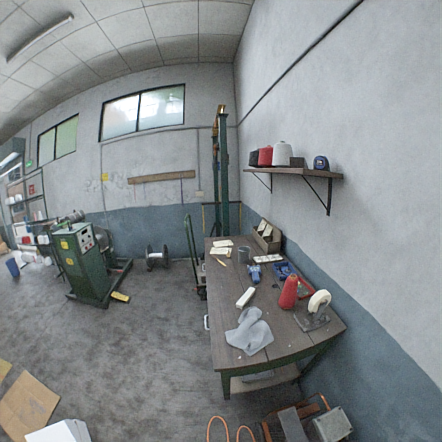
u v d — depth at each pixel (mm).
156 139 2215
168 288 1980
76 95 1598
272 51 721
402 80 122
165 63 1714
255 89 1283
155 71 1800
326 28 225
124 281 2023
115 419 312
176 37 1106
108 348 910
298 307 628
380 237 354
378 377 182
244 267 1015
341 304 519
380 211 352
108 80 1662
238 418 465
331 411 173
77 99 1640
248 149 1883
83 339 888
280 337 485
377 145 312
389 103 201
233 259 1120
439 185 126
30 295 1067
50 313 986
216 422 439
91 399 376
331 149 564
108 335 1061
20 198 1339
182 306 1670
